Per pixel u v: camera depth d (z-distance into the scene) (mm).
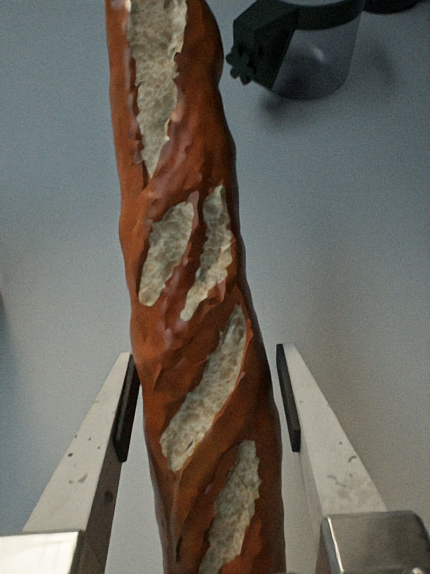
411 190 342
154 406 120
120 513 236
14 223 351
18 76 459
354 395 261
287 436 251
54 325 299
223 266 122
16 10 534
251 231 331
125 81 126
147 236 121
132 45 126
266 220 336
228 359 120
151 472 123
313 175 357
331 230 327
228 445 117
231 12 499
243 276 127
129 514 235
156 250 121
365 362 271
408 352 273
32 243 339
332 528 80
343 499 87
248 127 394
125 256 127
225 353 120
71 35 495
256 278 309
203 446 116
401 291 296
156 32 127
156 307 121
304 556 220
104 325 297
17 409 270
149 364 119
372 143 373
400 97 402
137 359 122
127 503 238
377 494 88
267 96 415
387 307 290
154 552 225
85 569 82
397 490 233
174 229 122
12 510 240
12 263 330
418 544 77
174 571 119
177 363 119
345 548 77
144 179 124
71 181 372
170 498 119
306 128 388
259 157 372
